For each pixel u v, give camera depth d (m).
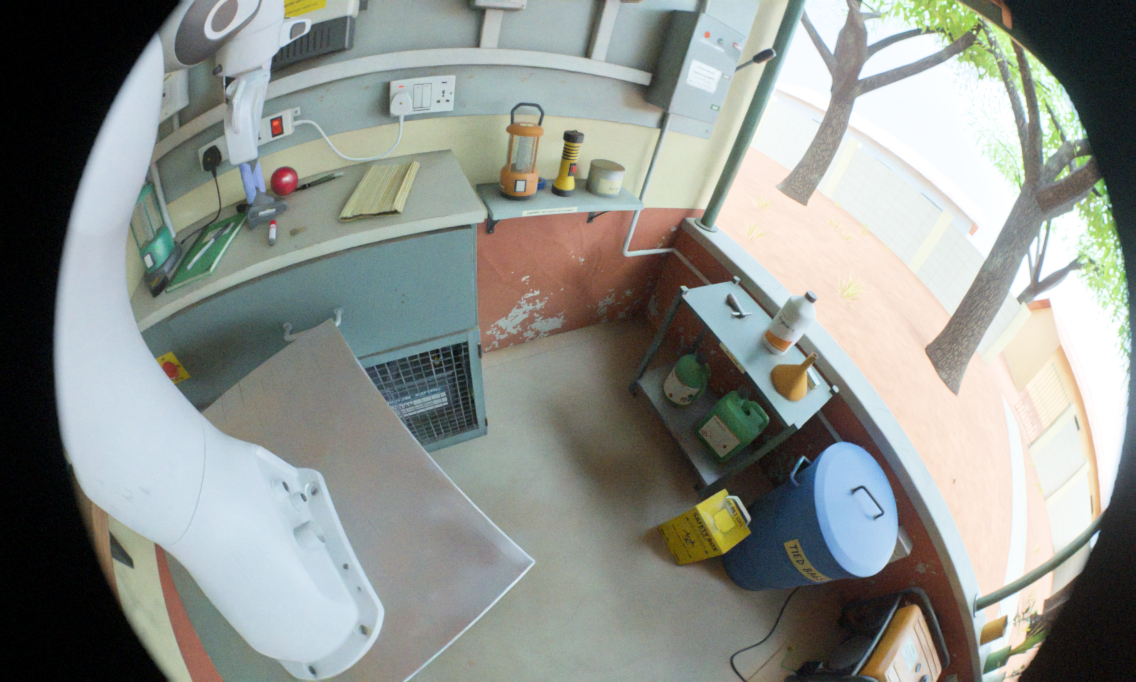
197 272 0.268
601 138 0.874
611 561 0.940
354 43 0.354
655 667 0.709
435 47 0.463
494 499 0.997
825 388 0.884
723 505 0.849
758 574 0.810
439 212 0.485
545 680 0.639
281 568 0.119
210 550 0.078
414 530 0.234
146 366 0.055
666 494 1.132
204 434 0.104
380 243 0.450
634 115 0.834
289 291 0.394
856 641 0.603
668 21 0.603
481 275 1.064
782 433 0.777
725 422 1.067
